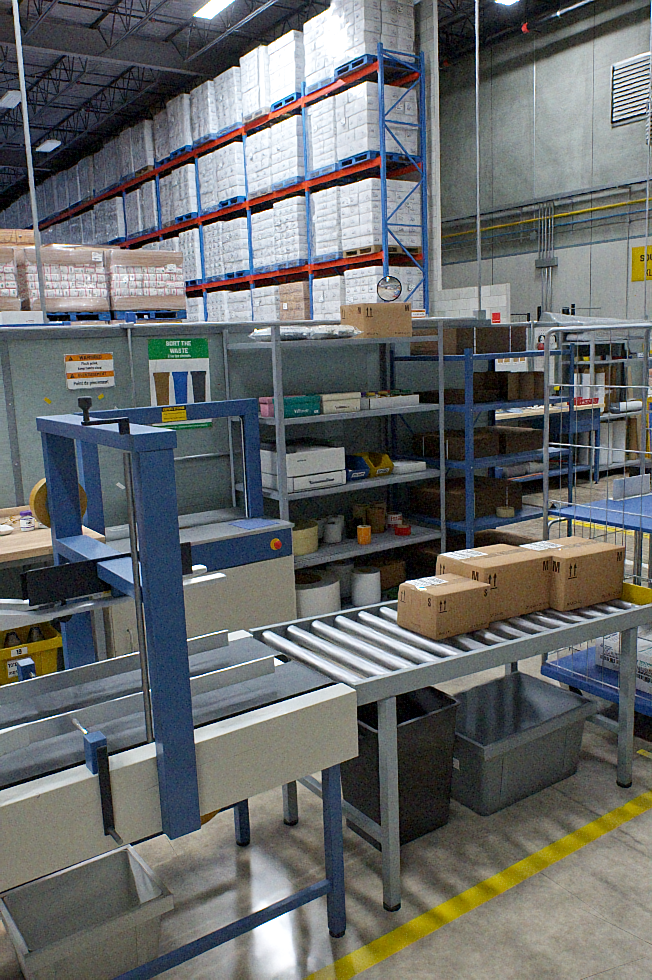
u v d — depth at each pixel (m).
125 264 13.049
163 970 2.063
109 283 13.137
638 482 3.876
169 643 1.869
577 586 3.016
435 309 16.308
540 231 19.170
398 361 5.429
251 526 4.209
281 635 2.824
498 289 14.886
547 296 19.261
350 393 4.578
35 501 2.398
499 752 2.866
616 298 17.747
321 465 4.506
